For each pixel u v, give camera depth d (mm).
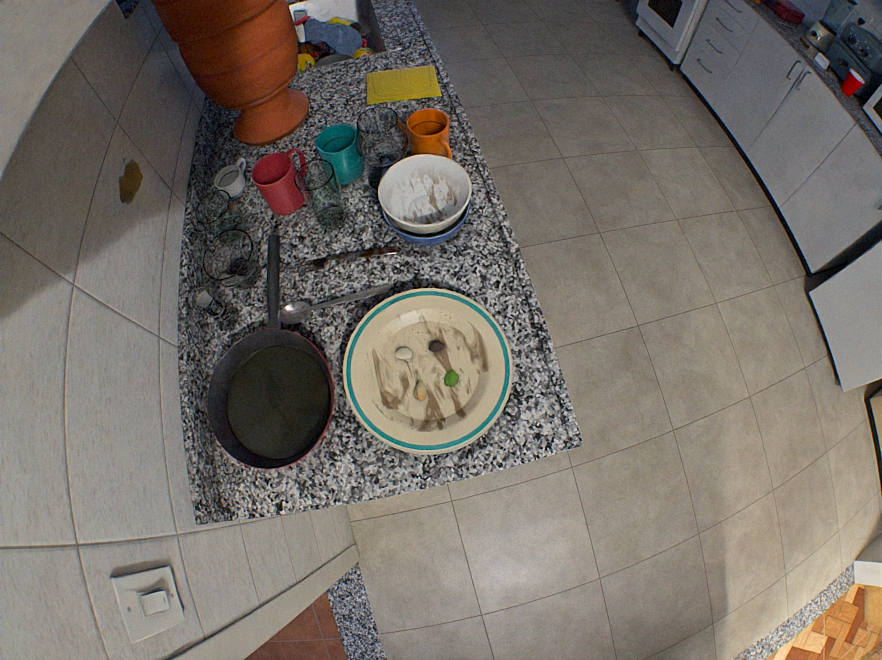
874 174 1004
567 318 1611
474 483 1412
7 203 241
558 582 1279
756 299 1629
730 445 1415
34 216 288
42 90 55
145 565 358
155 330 541
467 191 651
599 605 1238
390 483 593
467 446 610
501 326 672
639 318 1606
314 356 644
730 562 1246
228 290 704
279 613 631
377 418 584
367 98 855
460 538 1347
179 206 673
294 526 881
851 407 1421
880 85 826
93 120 393
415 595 1277
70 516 269
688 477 1384
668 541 1305
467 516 1373
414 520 1371
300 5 1125
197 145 749
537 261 1696
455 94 850
